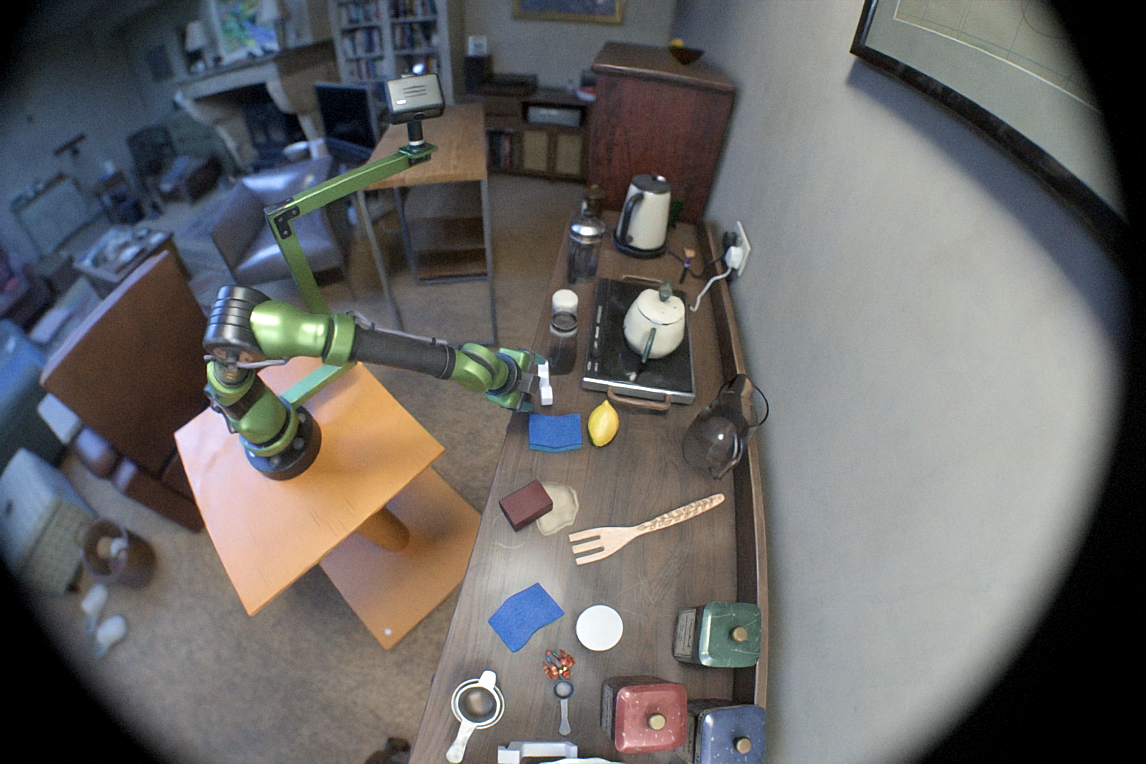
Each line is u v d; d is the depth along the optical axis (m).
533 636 0.460
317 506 0.612
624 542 0.566
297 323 0.366
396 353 0.438
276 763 0.579
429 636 1.027
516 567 0.541
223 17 2.459
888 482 0.303
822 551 0.376
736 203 1.002
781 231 0.703
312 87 2.929
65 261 2.181
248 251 1.866
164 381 0.975
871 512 0.314
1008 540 0.136
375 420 0.762
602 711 0.361
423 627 1.049
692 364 0.805
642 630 0.463
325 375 0.735
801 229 0.617
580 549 0.555
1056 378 0.132
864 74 0.405
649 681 0.353
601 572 0.536
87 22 2.307
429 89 0.548
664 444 0.710
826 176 0.534
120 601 0.811
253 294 0.348
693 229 1.292
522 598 0.484
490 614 0.483
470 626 0.467
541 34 2.874
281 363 0.358
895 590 0.234
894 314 0.352
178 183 3.071
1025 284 0.172
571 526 0.595
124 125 3.637
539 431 0.702
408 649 0.984
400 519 1.331
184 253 2.639
